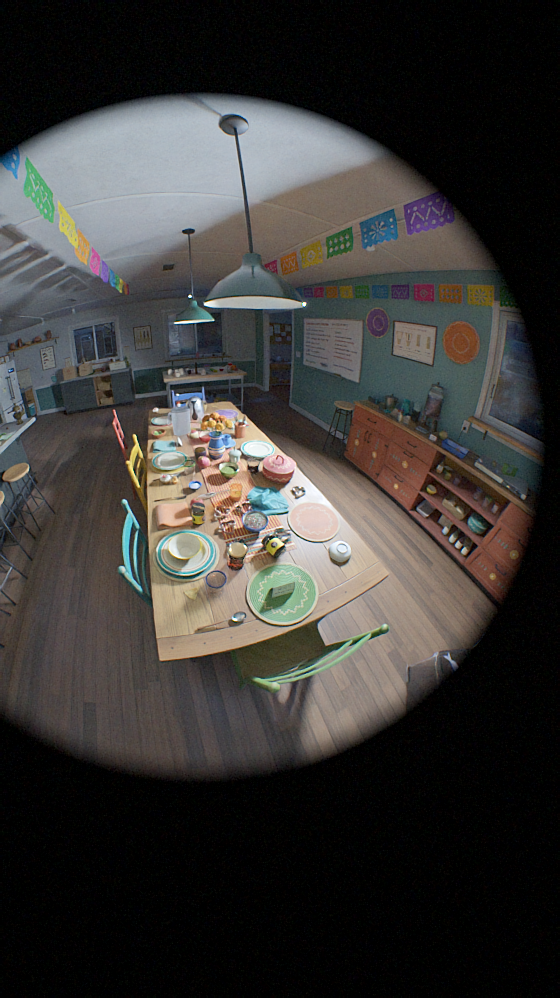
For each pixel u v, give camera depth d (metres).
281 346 6.158
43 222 0.762
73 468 2.973
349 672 0.636
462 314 0.907
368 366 2.454
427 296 1.150
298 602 0.643
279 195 0.788
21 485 2.223
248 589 0.733
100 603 1.257
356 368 2.685
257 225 1.266
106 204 0.808
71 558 1.610
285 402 5.099
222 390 6.236
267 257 2.062
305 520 1.029
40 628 0.951
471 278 0.658
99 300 3.917
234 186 0.748
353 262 1.648
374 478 2.145
